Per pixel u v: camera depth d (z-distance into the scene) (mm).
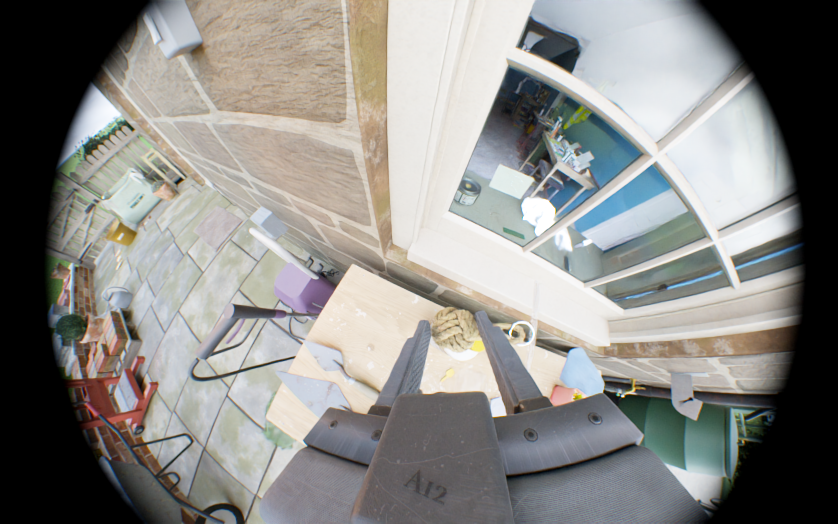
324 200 309
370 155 189
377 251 450
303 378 329
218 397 615
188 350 663
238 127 184
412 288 645
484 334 121
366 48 87
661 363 261
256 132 187
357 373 363
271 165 264
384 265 536
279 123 163
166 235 950
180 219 1072
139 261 728
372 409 65
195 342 708
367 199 255
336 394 329
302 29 60
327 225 431
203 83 99
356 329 411
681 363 201
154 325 607
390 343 410
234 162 316
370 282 474
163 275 796
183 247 967
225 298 916
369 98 130
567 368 436
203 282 908
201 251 1007
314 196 311
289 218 548
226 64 80
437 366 402
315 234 576
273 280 1070
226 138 222
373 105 142
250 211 888
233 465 439
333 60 85
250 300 969
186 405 492
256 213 578
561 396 359
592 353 444
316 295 692
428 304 474
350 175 215
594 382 419
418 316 454
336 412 56
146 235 859
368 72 107
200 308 821
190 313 777
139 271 695
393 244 498
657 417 419
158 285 743
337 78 99
